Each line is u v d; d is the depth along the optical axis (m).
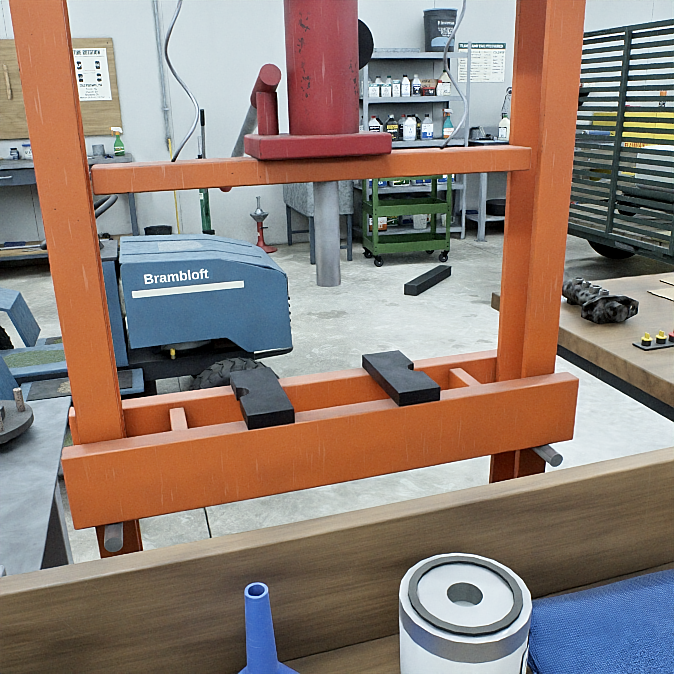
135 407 0.901
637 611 0.465
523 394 0.934
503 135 6.062
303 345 3.685
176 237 2.813
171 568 0.405
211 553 0.411
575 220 4.376
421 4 6.027
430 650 0.362
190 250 2.559
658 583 0.494
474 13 6.192
